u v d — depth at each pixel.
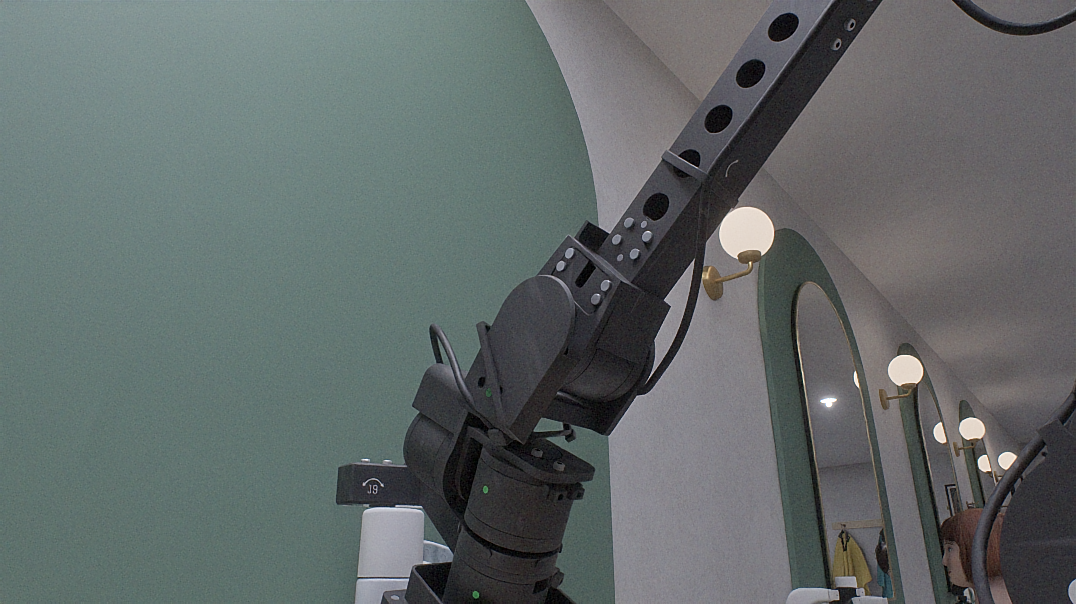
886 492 2.390
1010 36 1.700
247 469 0.655
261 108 0.769
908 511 2.653
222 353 0.665
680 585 1.237
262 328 0.705
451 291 0.937
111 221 0.613
